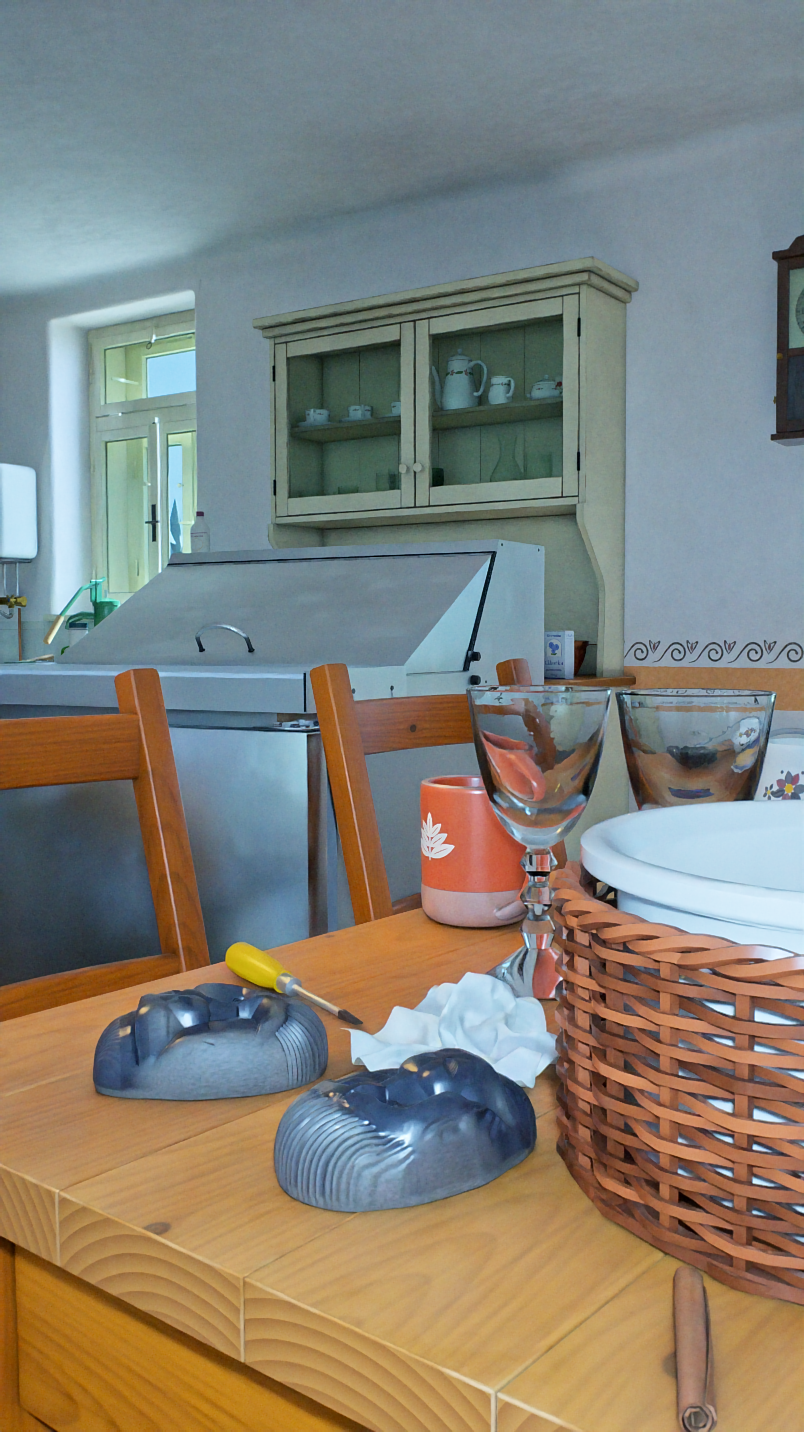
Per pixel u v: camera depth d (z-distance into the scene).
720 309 3.559
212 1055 0.590
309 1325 0.408
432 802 0.934
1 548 5.046
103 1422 0.562
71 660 2.144
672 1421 0.347
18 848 1.871
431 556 2.134
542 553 2.260
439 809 0.928
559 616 3.883
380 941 0.896
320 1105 0.496
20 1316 0.599
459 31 2.893
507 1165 0.510
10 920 1.888
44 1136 0.547
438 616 1.935
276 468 4.147
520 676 1.733
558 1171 0.511
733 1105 0.442
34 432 5.208
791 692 3.506
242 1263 0.436
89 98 3.248
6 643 5.368
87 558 5.342
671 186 3.619
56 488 5.190
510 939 0.900
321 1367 0.405
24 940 1.876
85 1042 0.674
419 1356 0.380
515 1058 0.609
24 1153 0.529
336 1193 0.474
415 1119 0.483
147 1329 0.538
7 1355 0.601
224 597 2.210
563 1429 0.346
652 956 0.434
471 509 3.740
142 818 1.276
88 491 5.333
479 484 3.720
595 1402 0.356
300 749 1.617
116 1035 0.602
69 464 5.242
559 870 0.541
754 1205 0.417
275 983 0.758
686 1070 0.460
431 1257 0.440
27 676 1.833
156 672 1.300
